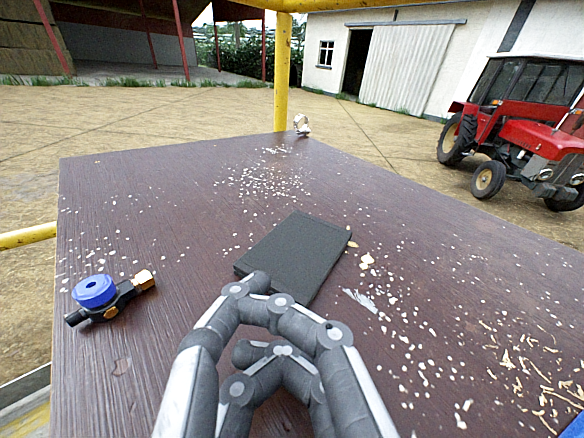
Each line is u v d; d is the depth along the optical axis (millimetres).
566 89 3385
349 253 257
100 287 161
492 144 3974
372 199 366
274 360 130
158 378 146
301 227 267
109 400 135
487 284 237
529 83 3426
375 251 264
